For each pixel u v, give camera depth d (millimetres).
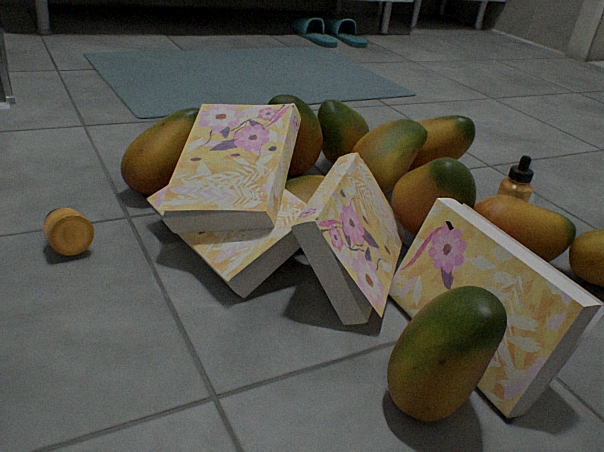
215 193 652
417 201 701
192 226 661
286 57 1556
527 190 894
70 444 453
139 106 1103
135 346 553
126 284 634
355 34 1875
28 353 529
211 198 647
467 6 2439
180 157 706
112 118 1047
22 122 985
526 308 521
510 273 539
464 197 663
